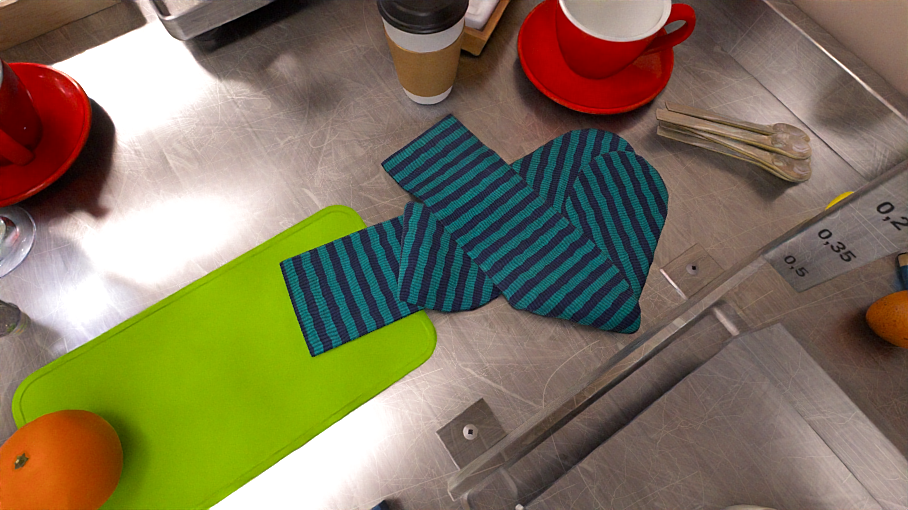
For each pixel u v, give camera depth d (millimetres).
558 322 372
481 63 458
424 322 367
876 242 231
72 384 345
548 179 410
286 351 357
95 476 292
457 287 372
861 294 386
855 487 291
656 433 299
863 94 389
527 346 365
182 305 367
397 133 428
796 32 406
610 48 386
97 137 419
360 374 353
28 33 449
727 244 398
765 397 308
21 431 296
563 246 384
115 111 429
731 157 428
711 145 428
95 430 304
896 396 359
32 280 373
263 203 401
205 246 386
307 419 341
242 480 326
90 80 440
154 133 422
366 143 424
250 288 373
